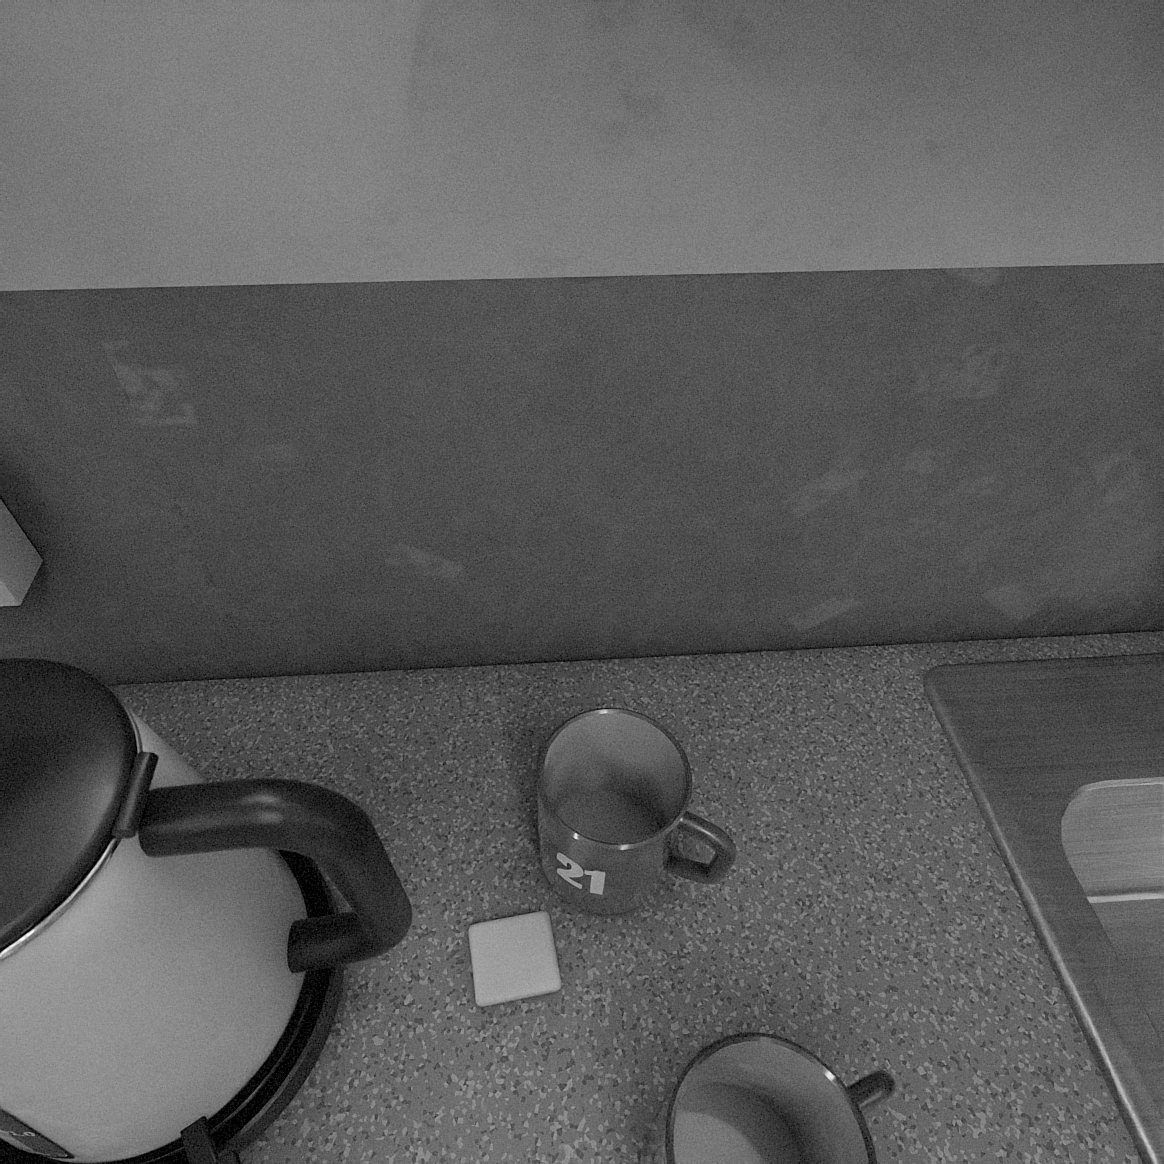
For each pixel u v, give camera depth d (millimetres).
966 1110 386
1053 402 424
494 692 547
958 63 299
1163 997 577
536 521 462
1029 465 457
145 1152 344
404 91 293
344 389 386
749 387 403
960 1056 401
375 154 308
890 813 490
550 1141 376
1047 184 336
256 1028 352
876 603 544
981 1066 399
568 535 473
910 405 419
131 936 269
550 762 426
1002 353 398
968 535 499
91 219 318
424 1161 370
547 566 492
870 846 475
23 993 245
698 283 358
